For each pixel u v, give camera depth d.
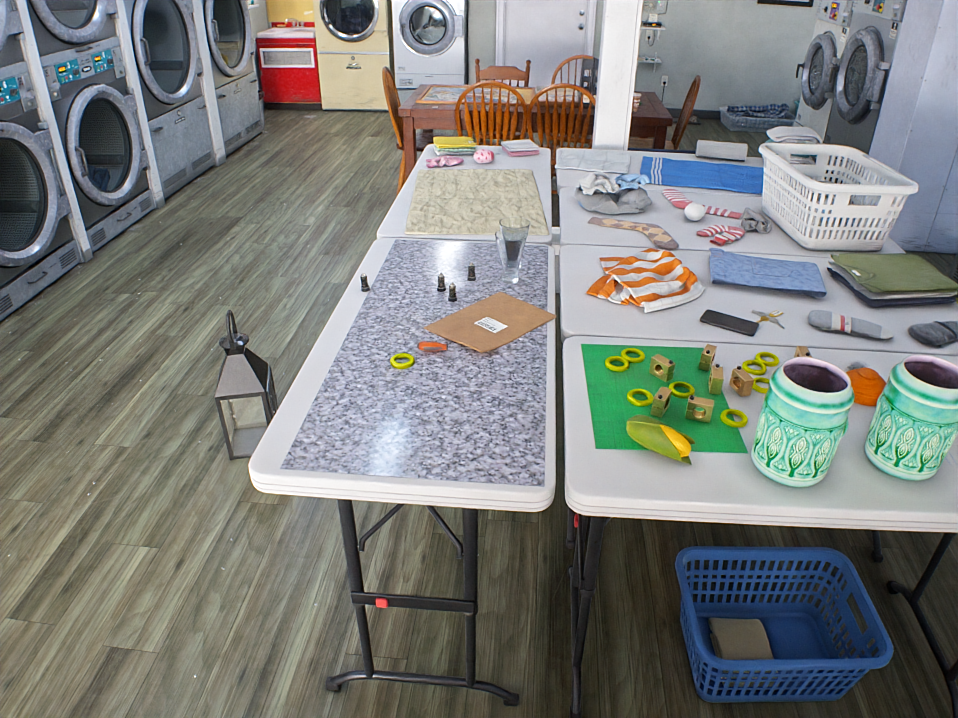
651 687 1.857
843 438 1.441
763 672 1.692
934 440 1.258
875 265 2.086
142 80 4.735
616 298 1.962
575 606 1.987
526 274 2.110
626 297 1.945
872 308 1.959
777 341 1.787
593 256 2.238
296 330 3.514
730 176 2.998
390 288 2.018
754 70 7.456
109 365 3.212
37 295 3.834
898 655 1.925
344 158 6.174
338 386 1.585
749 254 2.277
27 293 3.731
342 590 2.132
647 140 5.077
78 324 3.548
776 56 7.356
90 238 4.275
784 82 7.491
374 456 1.377
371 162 6.068
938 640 1.964
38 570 2.155
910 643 1.959
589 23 7.341
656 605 2.095
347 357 1.693
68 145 3.981
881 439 1.326
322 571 2.195
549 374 1.641
